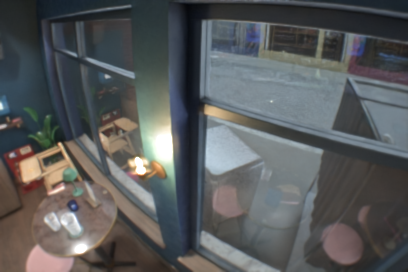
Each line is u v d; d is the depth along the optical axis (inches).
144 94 27.82
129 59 37.11
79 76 59.12
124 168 54.85
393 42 13.04
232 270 36.19
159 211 37.49
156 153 30.22
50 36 71.93
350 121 16.90
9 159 67.65
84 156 78.05
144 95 27.88
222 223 33.34
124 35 36.43
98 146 63.07
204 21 24.30
